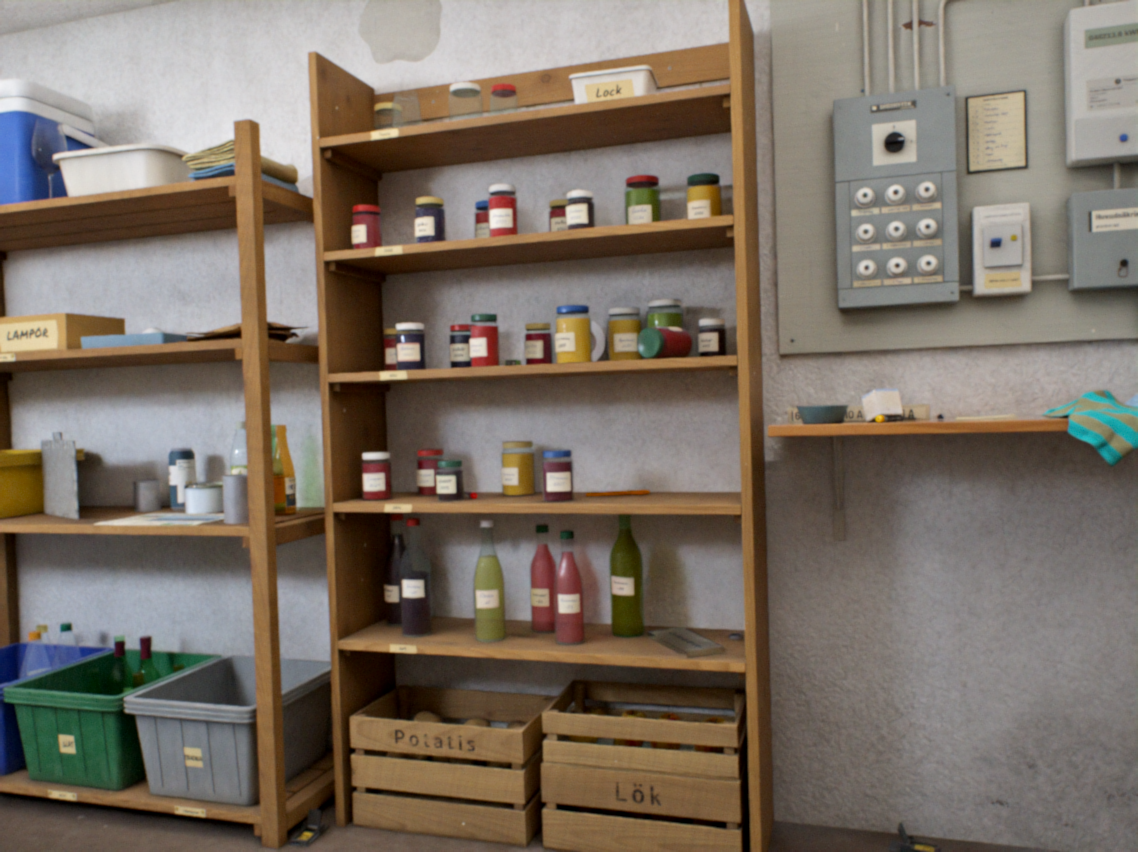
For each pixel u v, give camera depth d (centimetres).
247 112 248.2
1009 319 191.5
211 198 215.0
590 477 222.4
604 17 217.6
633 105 188.5
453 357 219.8
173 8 254.3
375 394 233.0
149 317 260.2
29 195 232.9
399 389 237.1
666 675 218.3
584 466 222.7
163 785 218.1
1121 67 178.1
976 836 198.7
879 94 191.9
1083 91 180.2
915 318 197.0
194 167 215.7
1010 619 195.2
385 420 237.6
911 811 202.6
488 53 226.7
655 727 192.6
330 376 212.0
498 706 229.2
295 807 211.6
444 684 236.0
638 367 190.0
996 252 186.0
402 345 212.1
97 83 263.0
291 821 210.0
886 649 203.0
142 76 258.2
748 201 189.1
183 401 257.6
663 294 215.5
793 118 203.3
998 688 196.4
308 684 227.5
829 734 207.3
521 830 202.2
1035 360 192.2
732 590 212.9
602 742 209.9
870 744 204.7
